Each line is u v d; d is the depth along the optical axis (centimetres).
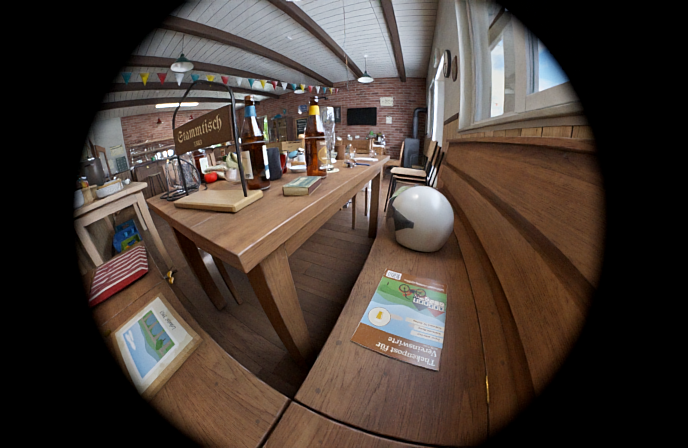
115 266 38.9
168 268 108.3
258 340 69.6
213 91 353.2
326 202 39.3
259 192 36.8
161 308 31.8
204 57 179.6
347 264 126.5
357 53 265.7
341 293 101.3
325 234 166.6
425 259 58.3
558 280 14.7
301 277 114.0
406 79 378.8
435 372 24.1
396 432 15.0
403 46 219.5
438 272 51.6
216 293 80.4
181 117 417.4
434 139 252.0
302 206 32.3
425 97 383.0
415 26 153.2
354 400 21.2
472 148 73.0
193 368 21.8
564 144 14.4
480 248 55.7
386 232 77.0
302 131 574.7
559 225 17.1
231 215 29.2
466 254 58.6
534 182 25.8
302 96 515.4
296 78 397.7
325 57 283.0
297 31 178.0
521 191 30.9
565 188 16.2
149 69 132.1
